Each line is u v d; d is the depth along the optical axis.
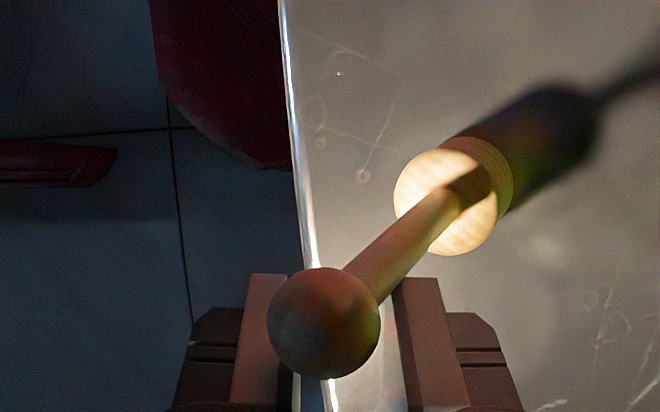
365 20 0.204
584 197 0.202
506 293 0.205
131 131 1.011
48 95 1.019
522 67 0.201
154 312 1.026
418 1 0.202
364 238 0.208
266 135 0.521
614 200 0.201
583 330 0.204
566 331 0.205
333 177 0.208
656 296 0.202
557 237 0.203
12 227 1.040
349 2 0.204
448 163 0.178
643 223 0.201
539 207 0.203
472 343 0.120
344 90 0.206
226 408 0.090
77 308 1.038
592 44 0.199
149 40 0.998
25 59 1.019
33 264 1.041
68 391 1.051
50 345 1.048
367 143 0.206
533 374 0.206
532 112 0.201
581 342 0.205
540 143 0.202
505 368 0.114
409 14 0.202
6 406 1.067
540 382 0.206
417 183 0.179
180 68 0.524
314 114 0.207
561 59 0.200
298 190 0.210
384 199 0.207
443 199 0.167
